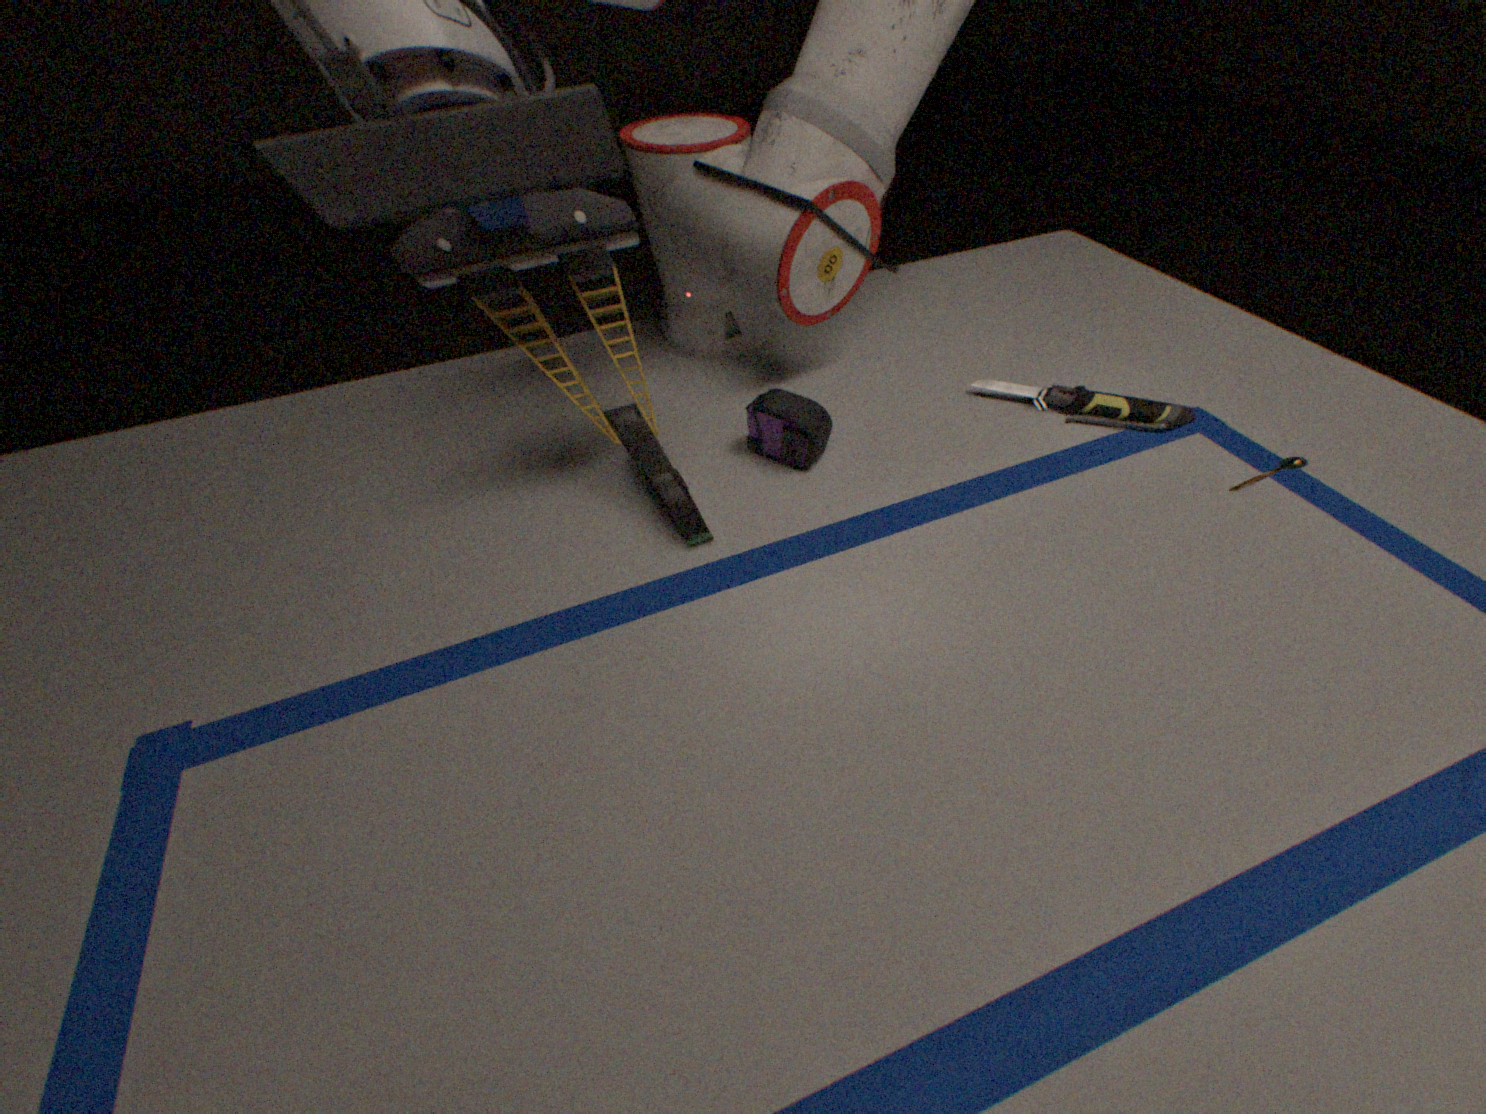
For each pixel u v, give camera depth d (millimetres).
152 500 396
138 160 2433
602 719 280
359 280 1956
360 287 1920
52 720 290
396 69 145
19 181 2367
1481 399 1321
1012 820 244
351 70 123
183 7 2042
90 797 264
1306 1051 193
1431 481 363
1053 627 304
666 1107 190
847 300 362
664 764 264
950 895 227
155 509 390
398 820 253
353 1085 197
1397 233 1898
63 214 2501
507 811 253
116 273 2069
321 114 2492
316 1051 203
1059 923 219
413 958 220
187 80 2236
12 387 1589
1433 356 1438
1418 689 275
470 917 228
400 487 396
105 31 2035
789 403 325
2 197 2399
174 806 260
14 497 404
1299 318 1577
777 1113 188
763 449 386
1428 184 2160
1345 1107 184
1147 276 555
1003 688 283
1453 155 2348
